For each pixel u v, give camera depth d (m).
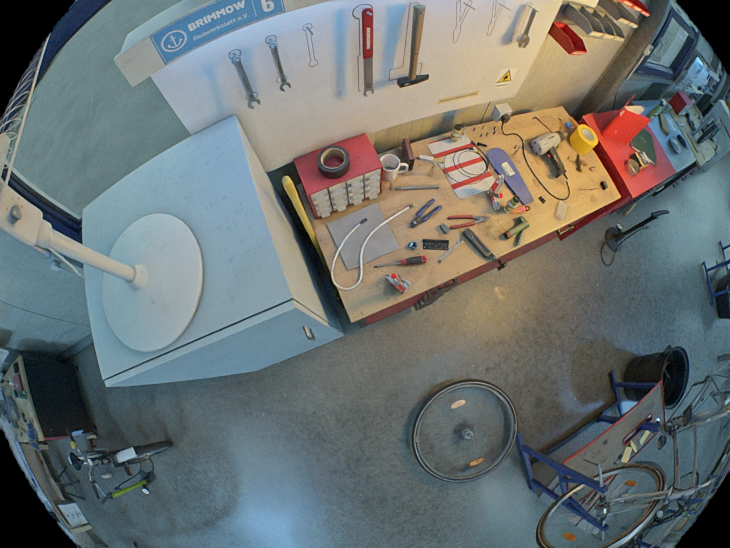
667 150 1.487
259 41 0.586
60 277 1.102
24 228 0.235
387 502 1.776
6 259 0.626
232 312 0.656
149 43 0.343
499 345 2.024
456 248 1.262
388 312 1.695
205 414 1.877
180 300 0.635
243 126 0.841
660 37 0.787
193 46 0.412
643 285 2.135
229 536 1.646
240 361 1.140
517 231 1.253
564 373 1.980
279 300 0.664
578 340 2.033
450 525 1.728
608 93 1.535
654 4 0.531
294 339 1.153
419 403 1.937
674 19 0.487
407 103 1.059
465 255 1.257
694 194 2.417
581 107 1.863
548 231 1.290
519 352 2.014
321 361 1.987
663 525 1.415
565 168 1.369
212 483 1.756
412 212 1.292
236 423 1.875
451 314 2.066
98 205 0.712
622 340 2.031
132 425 1.811
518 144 1.387
